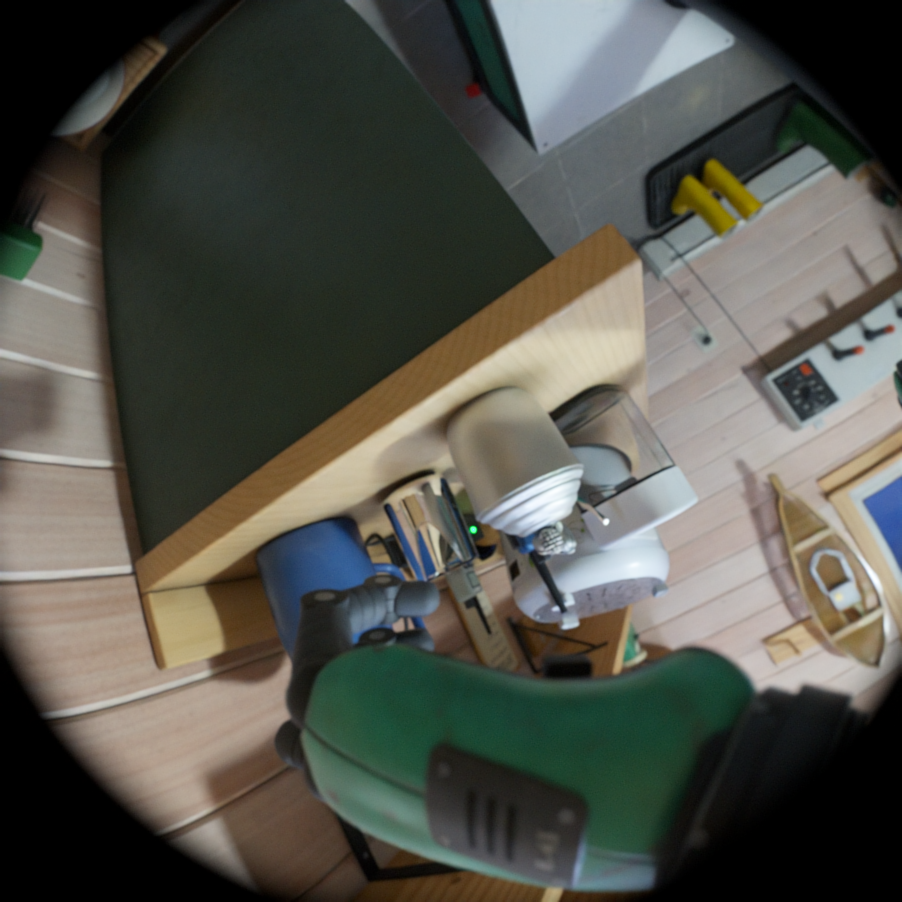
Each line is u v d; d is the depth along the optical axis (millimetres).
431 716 108
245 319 402
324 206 382
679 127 1352
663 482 387
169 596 404
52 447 390
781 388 1558
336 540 418
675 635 1673
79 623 334
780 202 1704
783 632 1500
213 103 509
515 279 294
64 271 498
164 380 443
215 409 400
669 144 1410
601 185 1470
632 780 83
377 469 368
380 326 335
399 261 337
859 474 1477
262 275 402
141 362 469
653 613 1720
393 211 348
